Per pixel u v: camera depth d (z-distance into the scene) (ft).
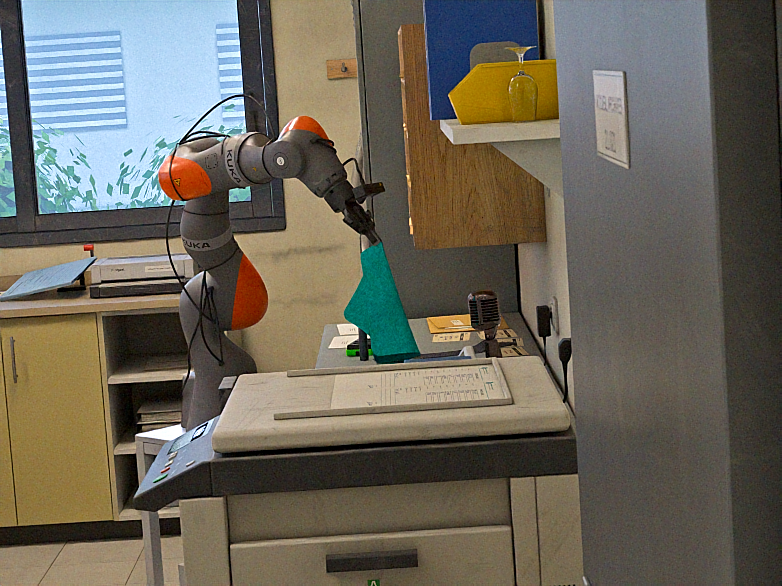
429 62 14.367
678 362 4.191
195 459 10.303
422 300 19.262
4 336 22.215
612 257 5.344
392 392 10.930
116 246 24.108
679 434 4.247
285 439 10.111
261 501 10.251
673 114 4.031
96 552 22.119
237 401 11.002
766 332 3.610
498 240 15.503
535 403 10.343
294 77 23.870
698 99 3.694
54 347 22.236
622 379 5.291
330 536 10.234
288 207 24.066
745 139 3.566
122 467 23.034
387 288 15.211
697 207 3.792
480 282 19.245
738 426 3.631
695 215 3.823
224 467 10.117
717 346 3.658
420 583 10.201
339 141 23.971
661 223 4.319
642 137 4.548
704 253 3.742
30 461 22.396
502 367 11.597
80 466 22.408
